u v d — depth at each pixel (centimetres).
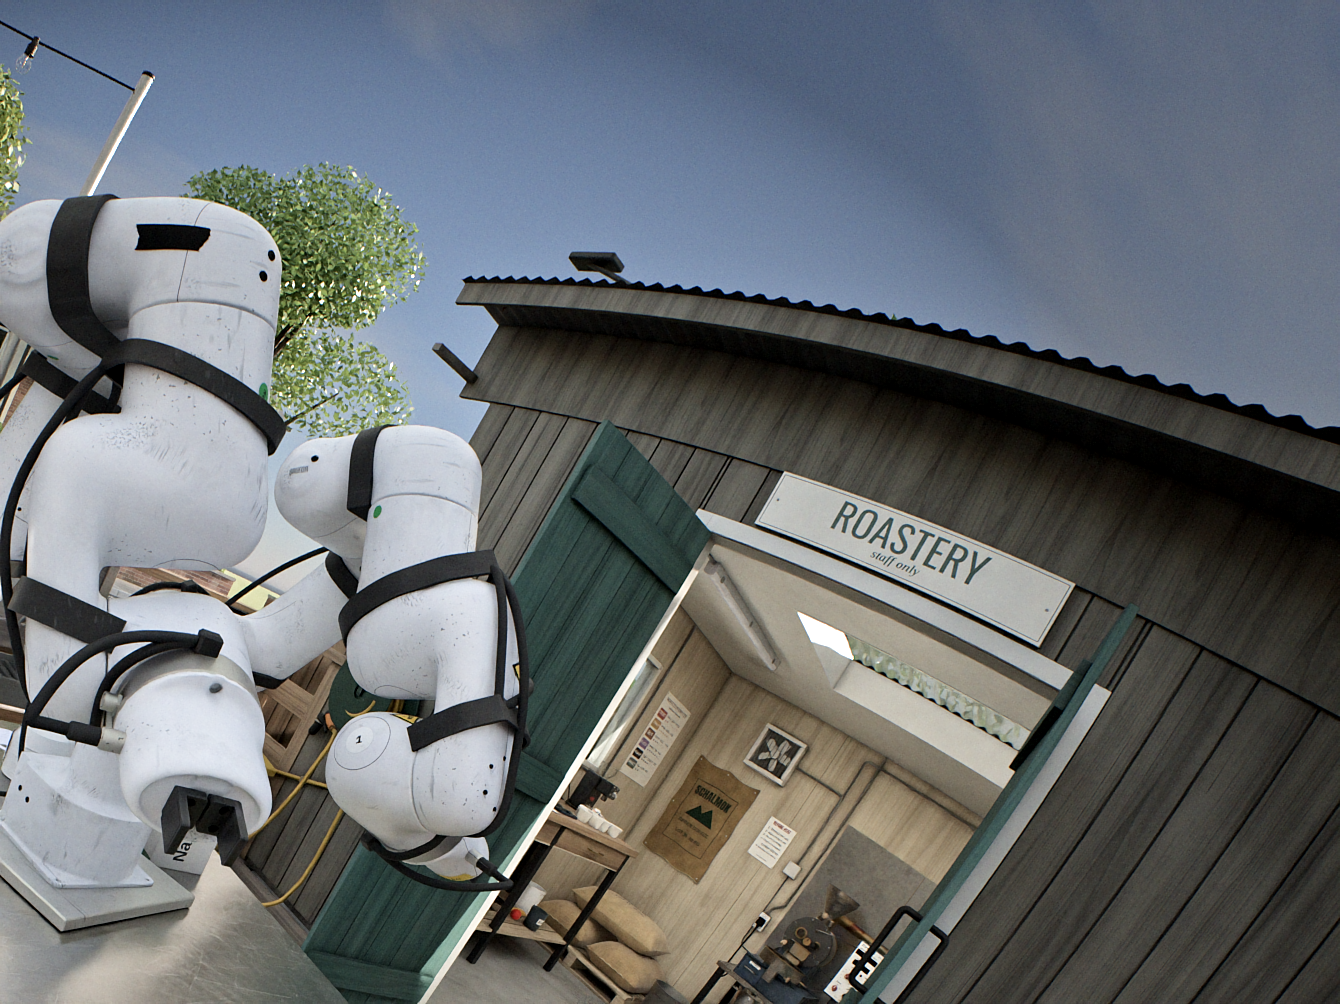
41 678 36.5
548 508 241.1
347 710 284.1
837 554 169.2
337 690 288.6
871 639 247.6
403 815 48.6
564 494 173.9
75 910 66.5
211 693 35.3
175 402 31.4
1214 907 106.1
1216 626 101.8
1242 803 101.1
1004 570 136.8
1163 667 112.0
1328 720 86.8
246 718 36.2
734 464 190.5
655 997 434.2
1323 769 88.2
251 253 28.8
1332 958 87.6
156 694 34.1
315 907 318.9
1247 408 78.7
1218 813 105.0
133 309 30.7
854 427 161.5
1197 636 105.1
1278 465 76.9
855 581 167.0
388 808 48.7
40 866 69.0
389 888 235.8
